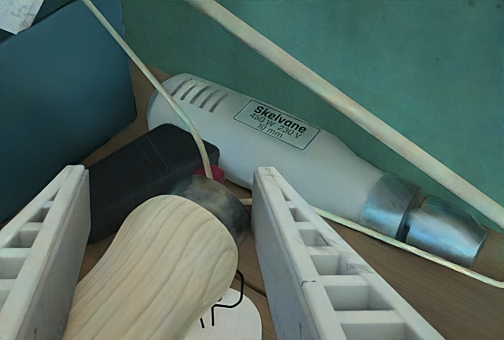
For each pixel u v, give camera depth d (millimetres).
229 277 151
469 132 461
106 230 461
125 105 555
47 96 477
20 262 110
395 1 440
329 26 485
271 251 131
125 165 474
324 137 477
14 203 491
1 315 92
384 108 496
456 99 453
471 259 436
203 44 580
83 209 147
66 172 150
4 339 86
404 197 447
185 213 147
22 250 112
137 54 647
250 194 514
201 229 146
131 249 142
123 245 144
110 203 452
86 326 129
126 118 563
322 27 489
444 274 460
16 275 110
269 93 563
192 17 569
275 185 148
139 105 592
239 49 556
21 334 89
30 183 497
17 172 481
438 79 453
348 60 491
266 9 513
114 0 496
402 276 459
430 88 461
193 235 144
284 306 115
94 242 462
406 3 436
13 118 458
